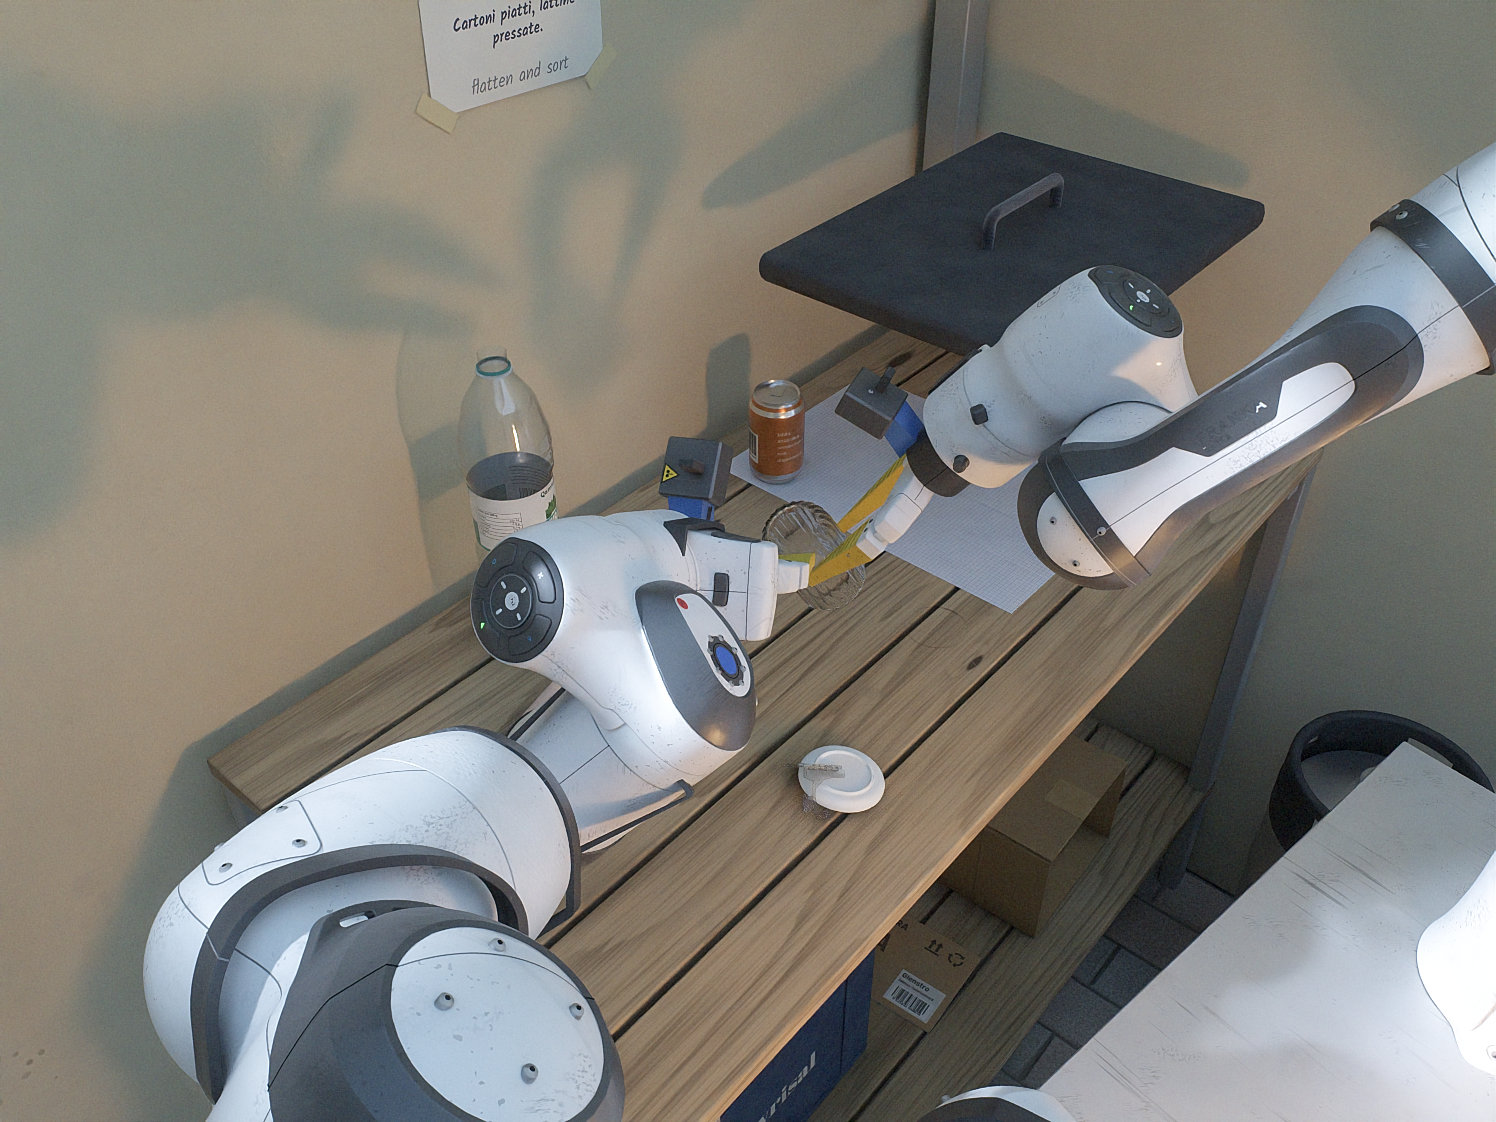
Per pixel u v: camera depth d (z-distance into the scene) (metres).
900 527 0.965
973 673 1.297
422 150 1.160
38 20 0.880
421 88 1.133
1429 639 1.671
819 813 1.156
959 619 1.361
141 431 1.062
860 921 1.066
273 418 1.155
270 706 1.292
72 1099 1.306
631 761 0.733
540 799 0.550
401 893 0.460
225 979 0.427
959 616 1.365
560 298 1.369
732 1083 0.956
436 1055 0.343
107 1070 1.326
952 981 1.726
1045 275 1.317
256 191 1.053
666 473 0.895
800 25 1.485
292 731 1.239
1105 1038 1.020
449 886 0.480
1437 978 1.043
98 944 1.249
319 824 0.469
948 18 1.624
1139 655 1.338
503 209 1.260
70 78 0.911
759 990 1.016
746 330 1.647
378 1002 0.350
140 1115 1.390
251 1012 0.423
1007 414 0.900
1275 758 1.931
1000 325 1.235
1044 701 1.265
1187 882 2.146
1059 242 1.378
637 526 0.806
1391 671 1.731
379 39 1.082
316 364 1.167
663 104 1.368
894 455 1.603
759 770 1.197
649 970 1.031
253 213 1.059
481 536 1.254
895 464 1.086
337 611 1.309
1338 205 1.484
